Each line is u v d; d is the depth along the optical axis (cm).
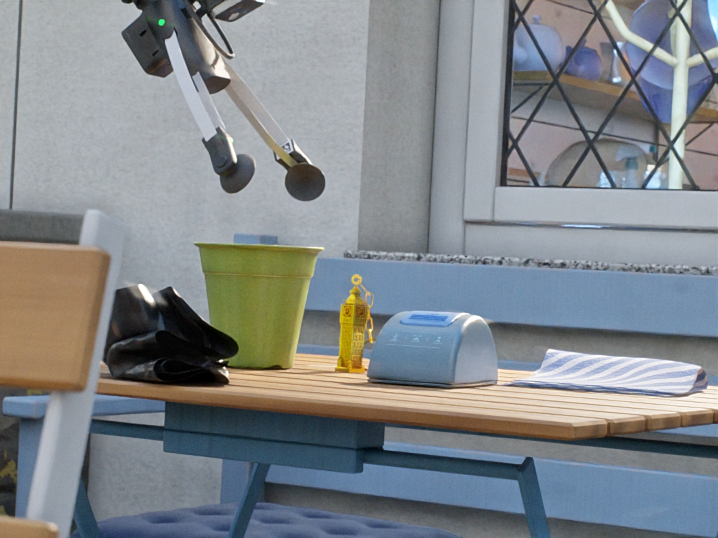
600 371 178.2
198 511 273.3
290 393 147.9
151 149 319.6
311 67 302.7
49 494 67.5
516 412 139.7
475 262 281.3
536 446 279.7
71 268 68.2
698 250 288.4
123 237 70.8
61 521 68.2
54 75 331.6
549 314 271.5
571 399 157.6
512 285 274.8
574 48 301.5
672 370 175.7
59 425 67.8
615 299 266.0
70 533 321.8
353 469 149.3
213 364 154.4
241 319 177.3
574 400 156.6
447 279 280.6
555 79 303.1
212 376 157.4
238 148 310.0
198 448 156.8
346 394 149.9
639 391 169.8
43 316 68.2
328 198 300.4
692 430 259.5
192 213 314.7
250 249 176.0
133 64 322.2
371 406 140.5
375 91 299.6
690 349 267.2
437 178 313.1
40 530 65.9
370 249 300.4
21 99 335.5
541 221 301.5
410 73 307.7
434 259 285.1
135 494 319.7
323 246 300.7
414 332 166.3
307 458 151.4
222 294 177.9
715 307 258.1
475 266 278.1
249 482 197.2
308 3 303.3
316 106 302.0
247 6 187.6
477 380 167.7
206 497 311.7
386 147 302.9
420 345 165.0
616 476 265.3
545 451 278.9
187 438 157.4
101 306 68.2
